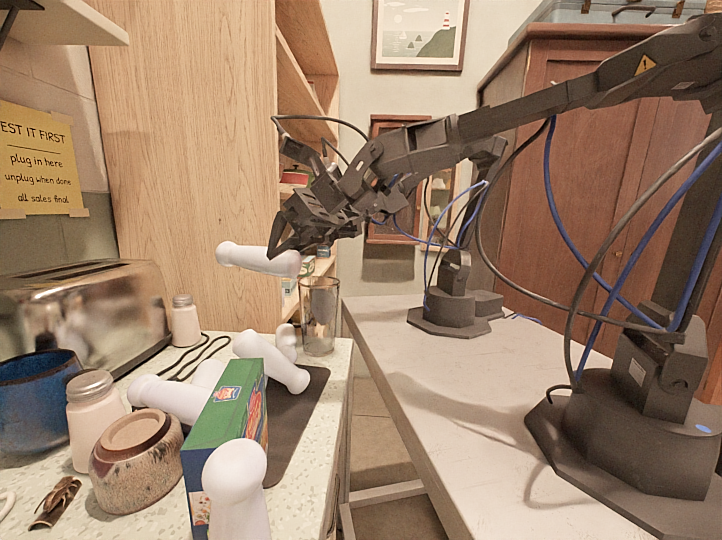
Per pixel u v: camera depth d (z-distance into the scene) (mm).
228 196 715
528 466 338
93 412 322
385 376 508
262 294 768
